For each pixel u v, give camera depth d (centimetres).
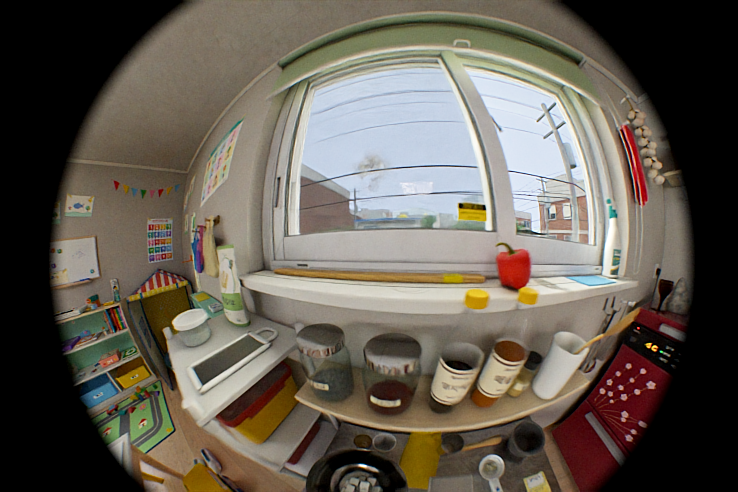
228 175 40.2
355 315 31.8
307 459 22.7
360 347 32.9
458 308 20.4
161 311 54.8
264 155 38.3
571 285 14.6
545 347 19.6
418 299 22.0
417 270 33.4
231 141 38.6
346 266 37.5
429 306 21.5
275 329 34.3
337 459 20.8
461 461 16.0
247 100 34.1
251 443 13.0
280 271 39.1
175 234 79.9
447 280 28.3
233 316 30.8
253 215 40.0
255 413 17.6
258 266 43.6
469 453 18.0
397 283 30.2
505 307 18.1
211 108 30.0
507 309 18.0
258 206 41.5
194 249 49.2
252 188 37.5
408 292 24.9
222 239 44.9
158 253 57.3
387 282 31.1
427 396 23.1
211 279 55.5
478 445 19.1
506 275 20.7
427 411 19.2
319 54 19.8
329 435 37.8
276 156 39.1
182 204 82.8
